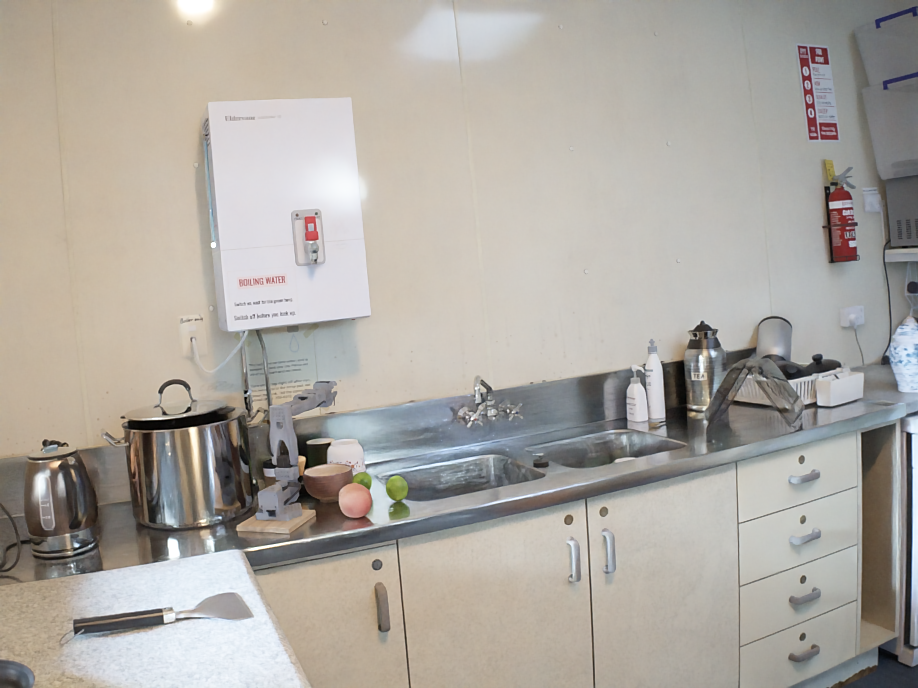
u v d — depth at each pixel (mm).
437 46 2413
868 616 2384
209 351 2204
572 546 1864
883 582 2324
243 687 1040
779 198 2831
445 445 2402
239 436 1908
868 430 2219
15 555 1705
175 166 2176
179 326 2174
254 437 2229
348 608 1724
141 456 1833
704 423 2371
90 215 2107
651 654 1972
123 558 1648
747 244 2780
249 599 1353
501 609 1838
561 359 2538
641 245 2634
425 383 2396
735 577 2057
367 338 2342
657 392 2513
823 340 2901
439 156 2412
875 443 2343
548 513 1874
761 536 2084
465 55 2440
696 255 2706
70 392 2091
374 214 2349
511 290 2484
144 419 1841
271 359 2253
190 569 1526
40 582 1497
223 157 2017
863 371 2858
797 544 2098
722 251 2743
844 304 2939
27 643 1214
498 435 2456
